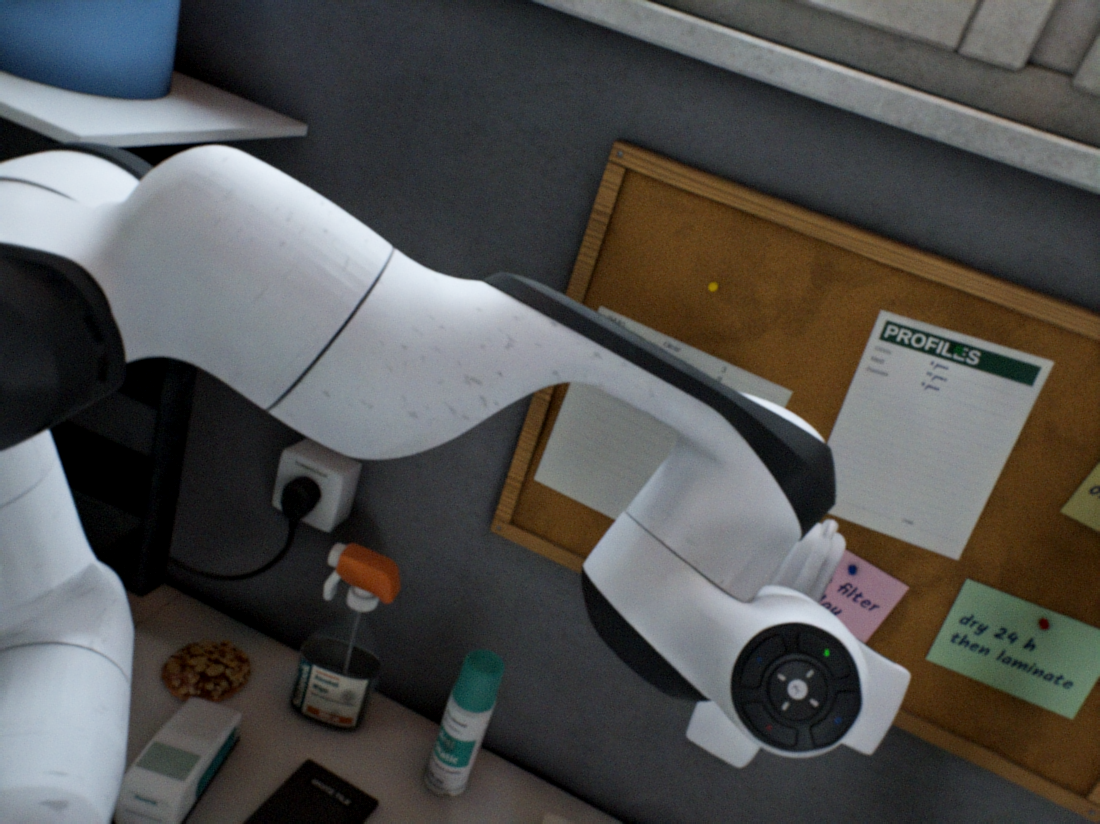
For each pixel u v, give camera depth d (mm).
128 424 949
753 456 536
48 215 435
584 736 1124
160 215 420
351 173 988
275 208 437
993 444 847
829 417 889
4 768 543
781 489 536
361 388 450
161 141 799
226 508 1197
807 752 492
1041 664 896
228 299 428
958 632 913
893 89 768
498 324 479
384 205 987
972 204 803
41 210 436
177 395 930
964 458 859
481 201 949
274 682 1160
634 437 962
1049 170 750
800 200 847
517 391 492
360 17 930
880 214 829
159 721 1060
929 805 1000
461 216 962
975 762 947
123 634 675
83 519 1015
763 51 791
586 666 1090
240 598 1240
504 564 1083
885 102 773
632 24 819
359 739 1120
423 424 468
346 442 471
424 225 979
